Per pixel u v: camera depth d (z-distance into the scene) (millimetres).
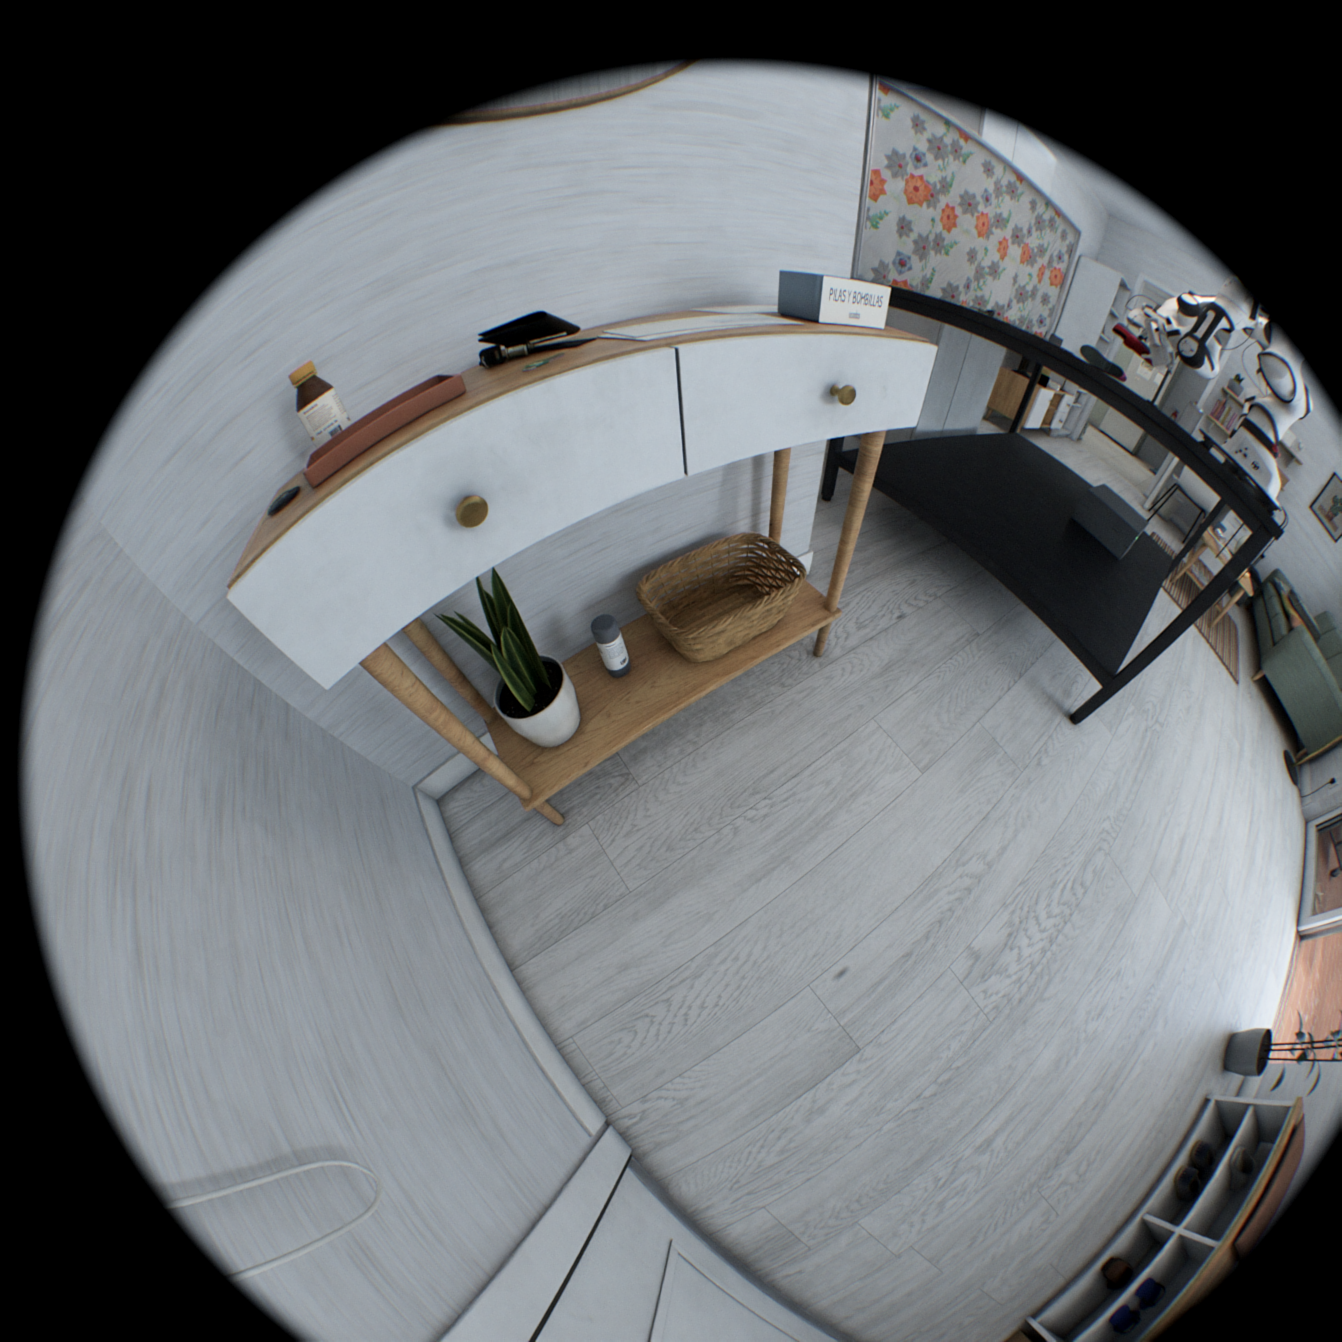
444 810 933
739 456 400
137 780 123
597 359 236
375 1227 130
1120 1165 475
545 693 704
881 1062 713
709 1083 706
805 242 320
